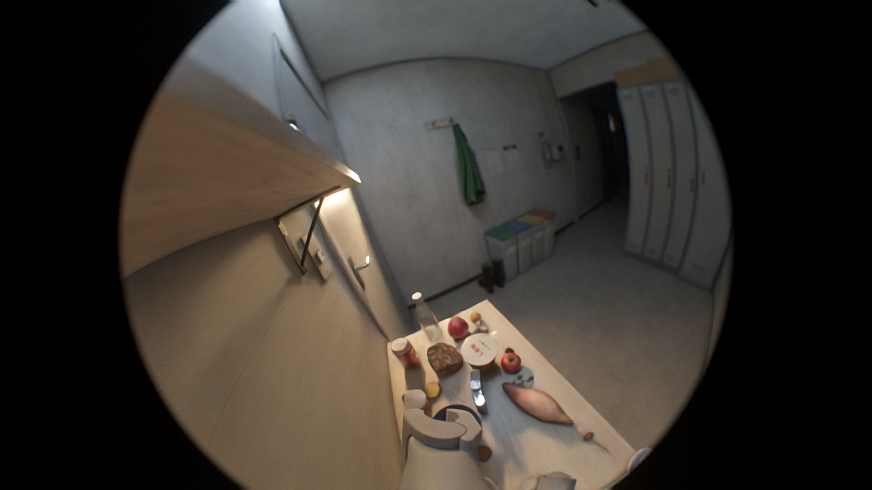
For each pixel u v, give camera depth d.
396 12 0.491
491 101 1.379
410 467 0.058
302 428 0.101
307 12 0.266
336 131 1.145
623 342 0.567
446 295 1.835
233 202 0.078
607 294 0.953
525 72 1.338
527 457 0.142
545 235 1.673
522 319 1.196
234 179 0.056
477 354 0.366
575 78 1.091
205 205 0.051
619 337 0.615
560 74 1.233
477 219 1.705
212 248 0.104
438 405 0.336
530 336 1.026
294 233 0.306
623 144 2.346
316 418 0.132
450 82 1.234
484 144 1.499
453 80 1.233
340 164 0.188
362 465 0.120
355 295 0.531
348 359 0.306
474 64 1.209
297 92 0.451
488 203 1.688
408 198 1.469
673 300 0.432
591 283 1.147
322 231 0.457
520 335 0.457
